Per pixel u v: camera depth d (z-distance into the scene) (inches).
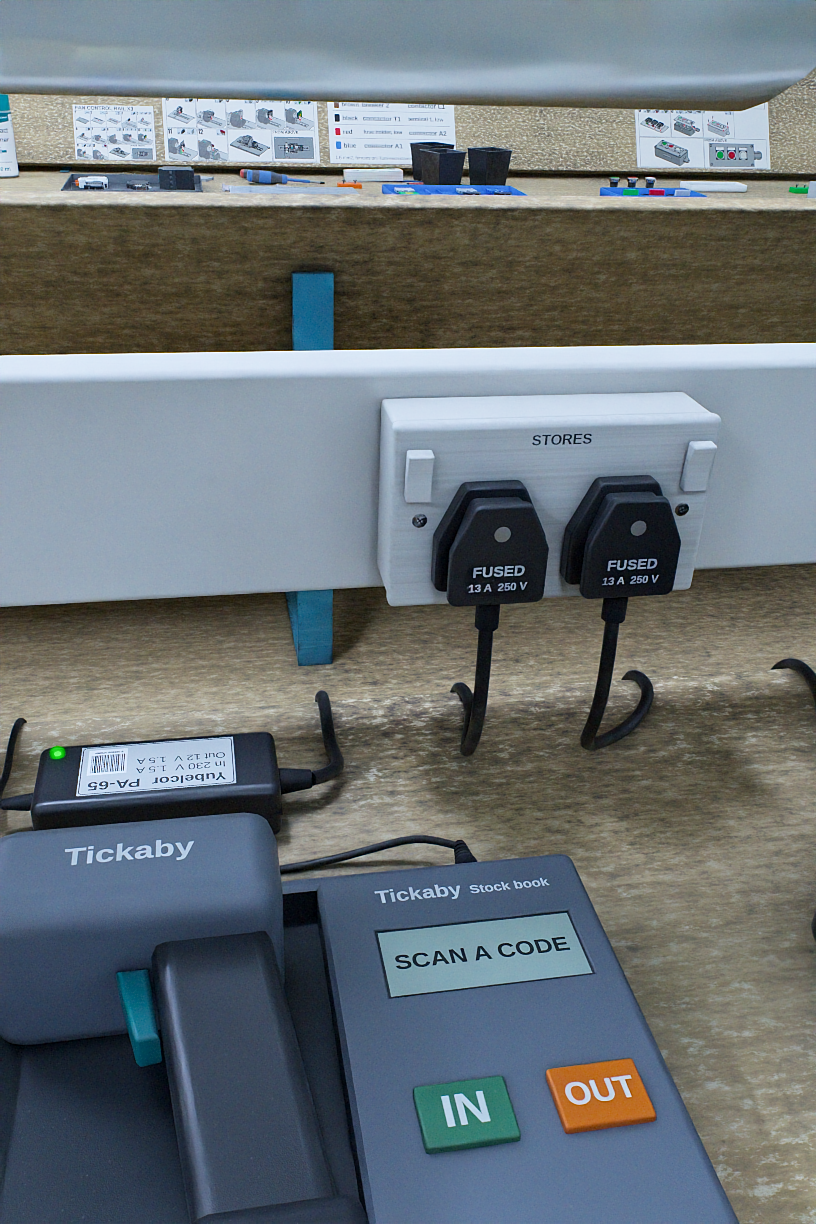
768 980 17.07
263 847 14.52
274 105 116.22
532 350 19.88
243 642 30.23
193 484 18.96
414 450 17.52
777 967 17.31
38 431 18.02
